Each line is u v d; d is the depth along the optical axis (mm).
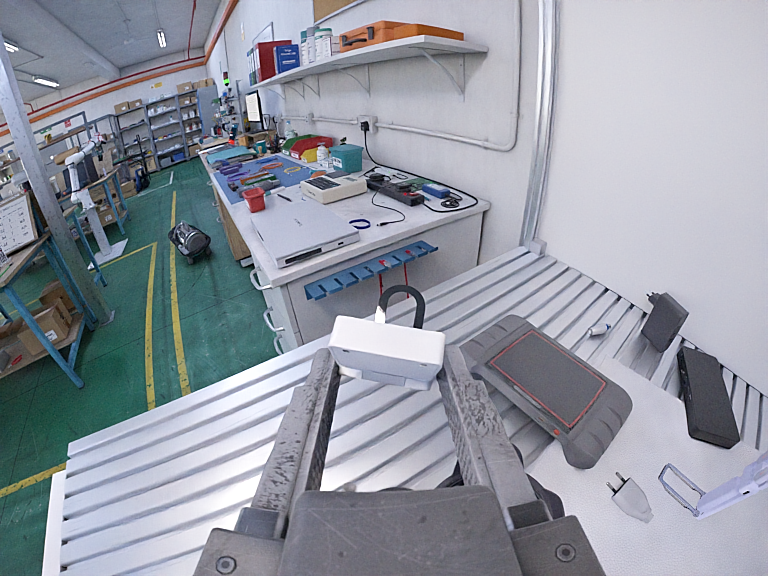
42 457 829
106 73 4091
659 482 224
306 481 75
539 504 61
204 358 1484
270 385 397
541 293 533
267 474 76
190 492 261
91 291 1562
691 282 368
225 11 2902
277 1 1766
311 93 1897
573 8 342
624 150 404
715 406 258
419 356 116
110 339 1577
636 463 253
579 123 457
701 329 365
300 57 1825
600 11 308
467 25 793
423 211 1015
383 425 348
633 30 284
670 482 219
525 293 535
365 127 1439
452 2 779
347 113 1632
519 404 327
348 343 119
